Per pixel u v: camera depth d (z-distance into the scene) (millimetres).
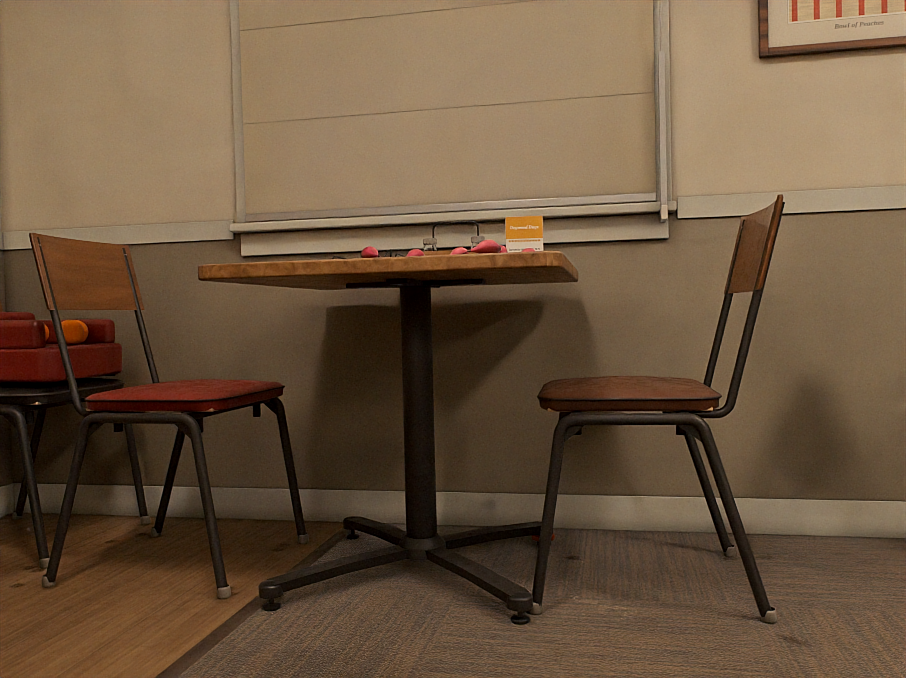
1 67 2609
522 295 2298
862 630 1520
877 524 2125
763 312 2169
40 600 1797
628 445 2254
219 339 2491
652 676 1350
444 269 1505
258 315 2462
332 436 2428
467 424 2344
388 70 2313
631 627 1562
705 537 2168
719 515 1994
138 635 1582
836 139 2117
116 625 1637
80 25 2547
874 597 1691
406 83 2303
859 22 2085
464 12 2263
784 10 2120
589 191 2213
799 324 2152
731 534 2191
